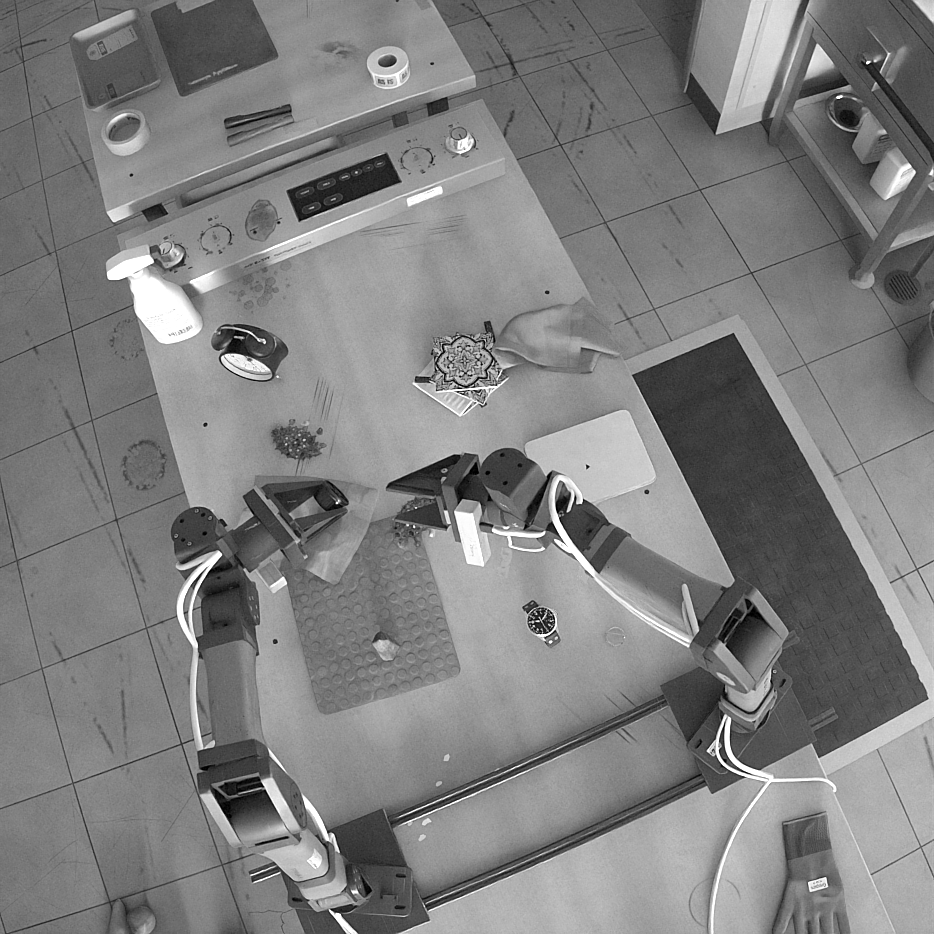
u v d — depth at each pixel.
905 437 2.384
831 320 2.515
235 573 1.077
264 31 1.819
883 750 2.107
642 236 2.635
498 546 1.458
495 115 2.817
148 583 2.346
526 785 1.328
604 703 1.365
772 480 2.359
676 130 2.768
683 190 2.687
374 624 1.421
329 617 1.428
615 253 2.619
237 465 1.526
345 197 1.642
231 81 1.777
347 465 1.517
